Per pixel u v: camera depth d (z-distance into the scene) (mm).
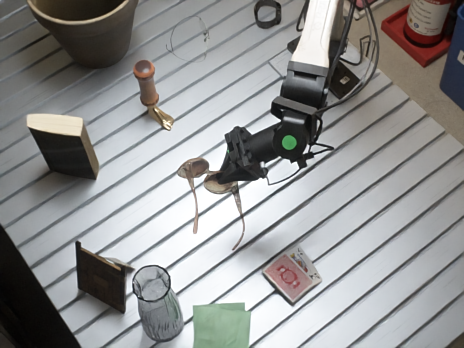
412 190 1490
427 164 1507
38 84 1644
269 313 1349
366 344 1316
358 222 1442
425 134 1545
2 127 1584
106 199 1479
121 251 1419
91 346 1323
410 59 2596
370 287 1372
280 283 1361
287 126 1134
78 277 1353
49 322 2122
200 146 1540
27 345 1862
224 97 1604
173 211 1462
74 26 1447
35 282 2187
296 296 1348
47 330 2110
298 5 1739
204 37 1693
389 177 1493
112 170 1513
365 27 2676
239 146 1218
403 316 1342
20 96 1616
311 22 1186
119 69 1650
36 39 1700
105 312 1366
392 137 1542
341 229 1434
